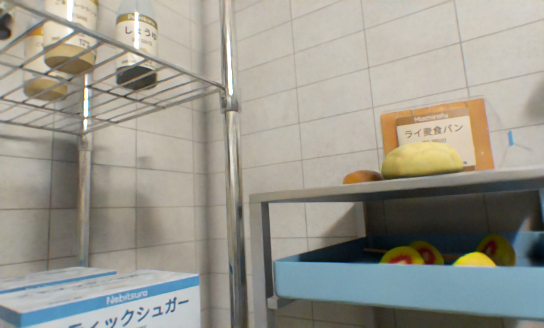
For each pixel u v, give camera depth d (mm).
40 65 512
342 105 868
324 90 900
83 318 346
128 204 853
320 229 867
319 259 552
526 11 675
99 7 858
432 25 769
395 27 814
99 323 357
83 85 479
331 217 854
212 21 1152
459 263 335
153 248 896
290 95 955
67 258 718
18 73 688
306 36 946
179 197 992
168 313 419
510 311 299
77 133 736
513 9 687
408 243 719
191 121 1073
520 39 676
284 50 981
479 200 686
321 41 919
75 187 751
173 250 949
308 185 898
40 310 319
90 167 743
